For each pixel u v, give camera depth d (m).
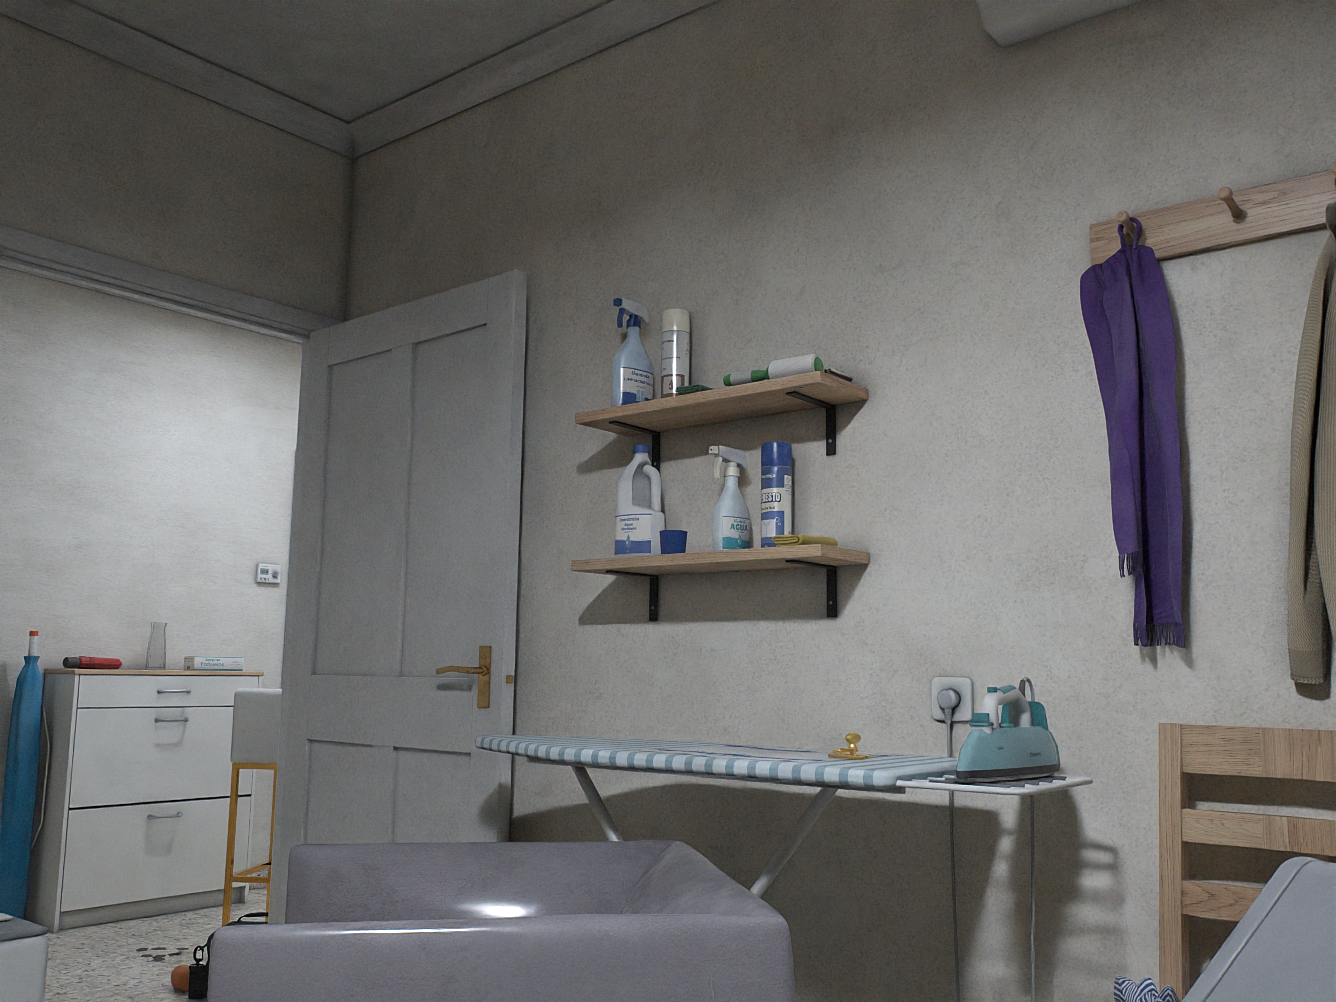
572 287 3.027
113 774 4.698
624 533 2.647
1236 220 1.990
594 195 3.015
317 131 3.618
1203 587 1.973
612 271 2.942
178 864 4.878
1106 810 2.031
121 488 5.099
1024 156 2.271
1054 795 2.091
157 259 3.197
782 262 2.610
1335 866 1.117
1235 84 2.036
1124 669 2.040
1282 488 1.914
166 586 5.223
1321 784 1.830
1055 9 2.190
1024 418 2.209
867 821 2.318
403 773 3.045
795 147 2.624
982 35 2.359
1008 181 2.286
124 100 3.159
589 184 3.032
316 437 3.464
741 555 2.352
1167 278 2.071
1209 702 1.947
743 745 2.321
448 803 2.918
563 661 2.893
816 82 2.608
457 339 3.108
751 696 2.527
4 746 4.656
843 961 2.316
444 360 3.133
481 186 3.309
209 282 3.312
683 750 2.167
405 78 3.364
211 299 3.300
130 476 5.134
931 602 2.286
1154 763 1.990
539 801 2.889
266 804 5.522
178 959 4.109
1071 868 2.057
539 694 2.932
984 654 2.205
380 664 3.139
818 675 2.428
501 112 3.291
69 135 3.036
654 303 2.839
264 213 3.467
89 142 3.076
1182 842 1.869
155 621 5.172
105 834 4.656
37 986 2.218
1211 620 1.959
